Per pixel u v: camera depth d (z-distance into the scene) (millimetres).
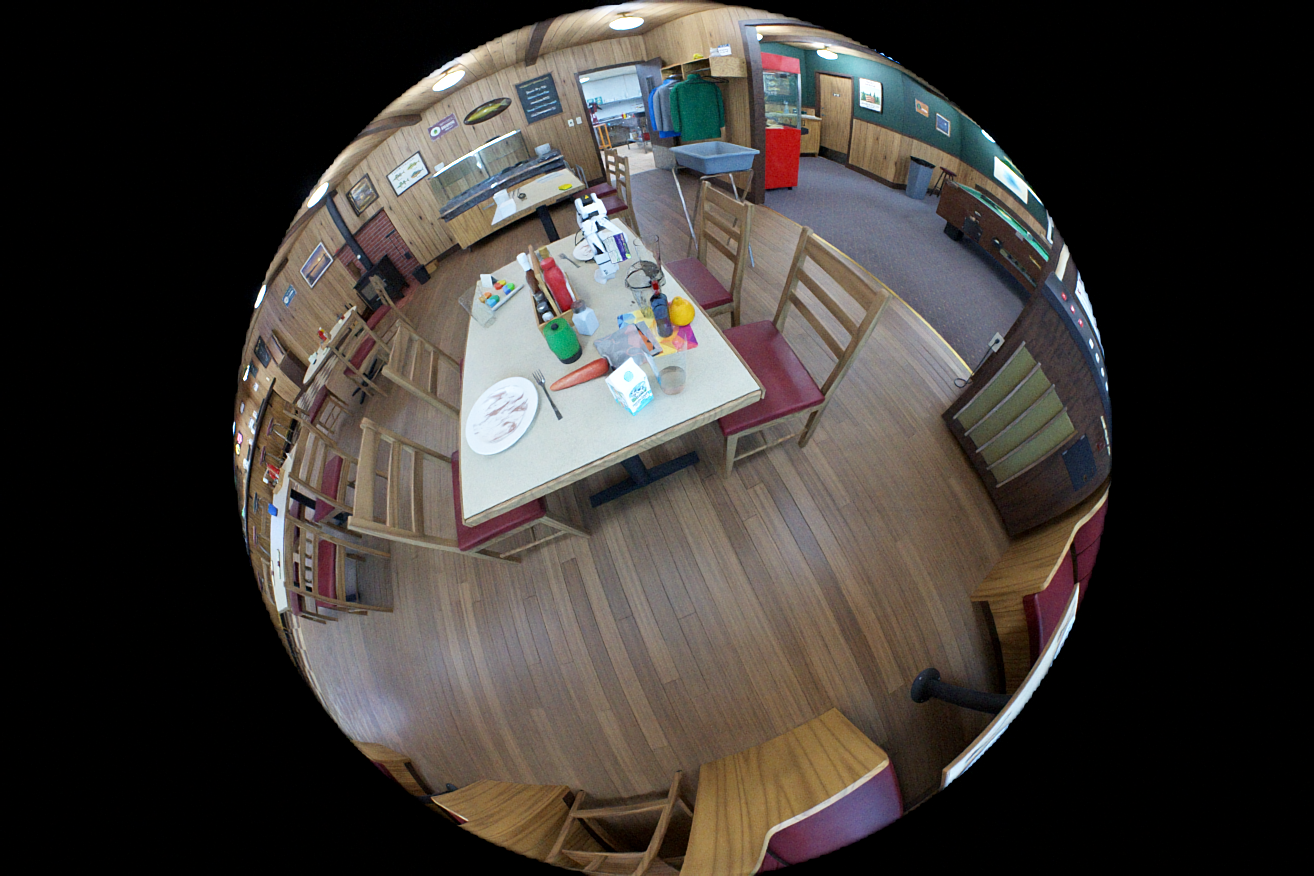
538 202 1605
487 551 1037
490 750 803
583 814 518
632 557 1223
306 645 910
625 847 483
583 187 1642
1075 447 422
